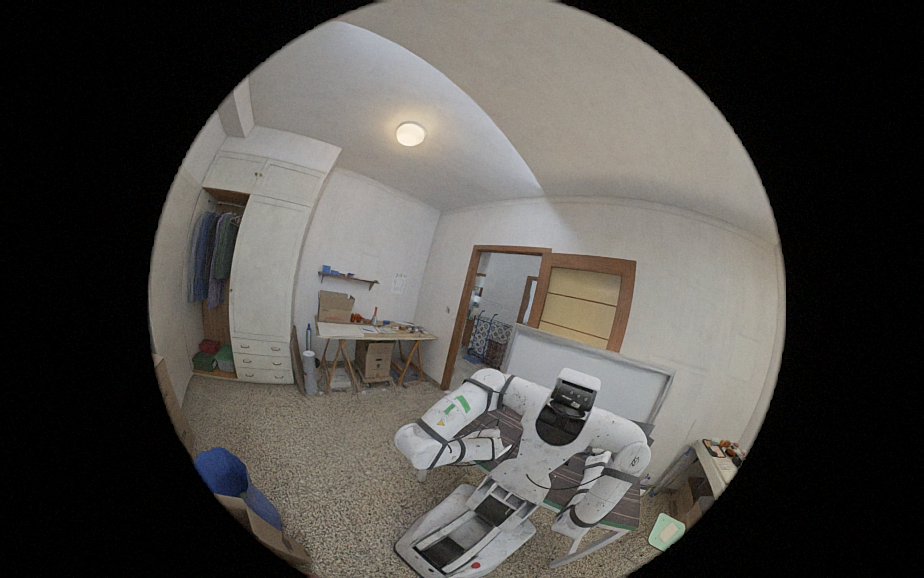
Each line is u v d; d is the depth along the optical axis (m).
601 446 0.265
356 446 1.049
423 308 2.960
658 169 0.582
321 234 1.729
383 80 0.461
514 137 0.985
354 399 1.660
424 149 1.310
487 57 0.319
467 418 0.377
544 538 0.411
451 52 0.294
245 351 0.872
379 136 1.087
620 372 0.837
